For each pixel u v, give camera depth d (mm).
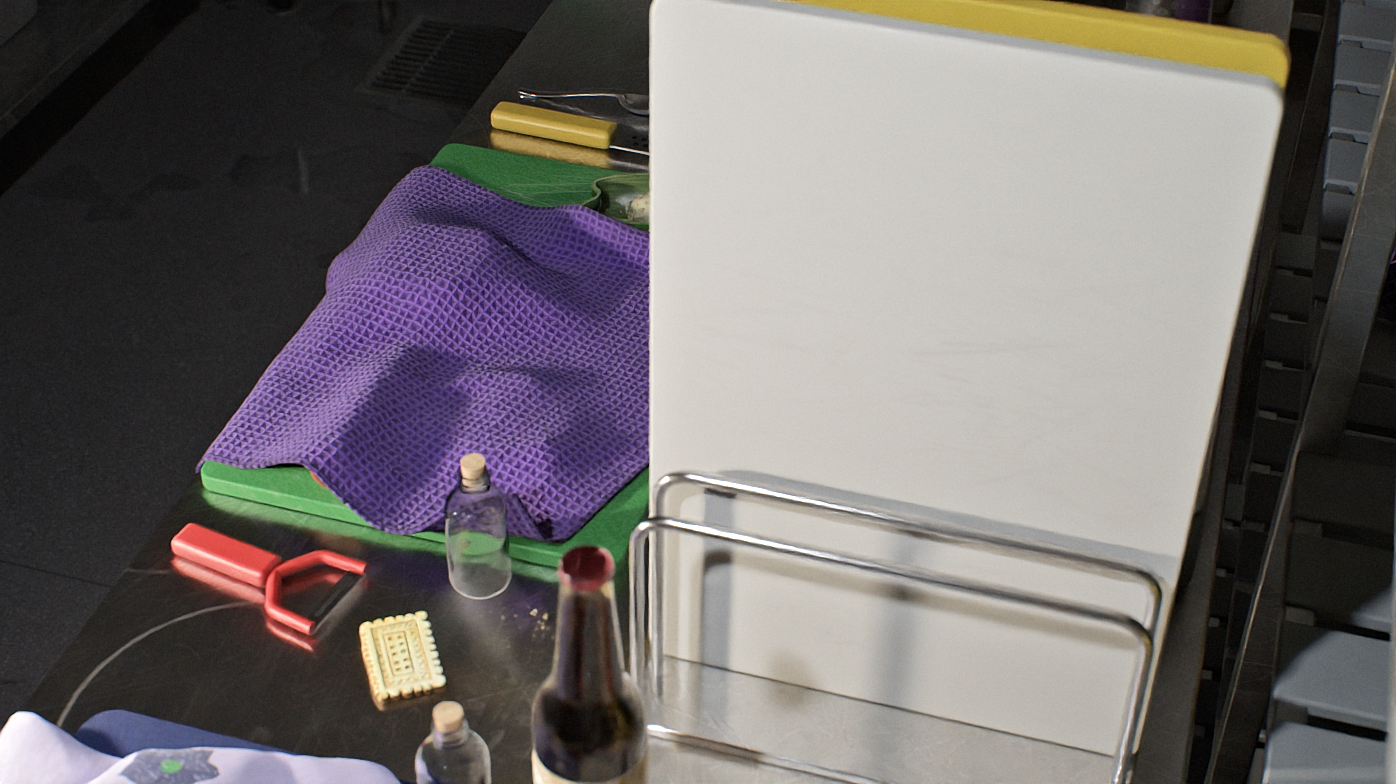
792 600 1192
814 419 1105
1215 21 1926
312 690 1235
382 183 3328
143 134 3435
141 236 3197
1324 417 1408
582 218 1568
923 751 1195
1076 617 1137
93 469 2758
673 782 1184
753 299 1068
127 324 3016
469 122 1756
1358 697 1246
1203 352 1008
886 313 1049
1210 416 1030
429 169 1666
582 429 1398
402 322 1477
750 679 1238
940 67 955
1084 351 1028
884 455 1106
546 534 1323
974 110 963
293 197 3291
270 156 3387
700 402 1121
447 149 1697
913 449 1098
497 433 1389
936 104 967
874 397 1084
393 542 1339
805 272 1048
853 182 1007
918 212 1006
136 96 3532
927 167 990
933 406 1076
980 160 979
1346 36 1911
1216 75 922
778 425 1115
